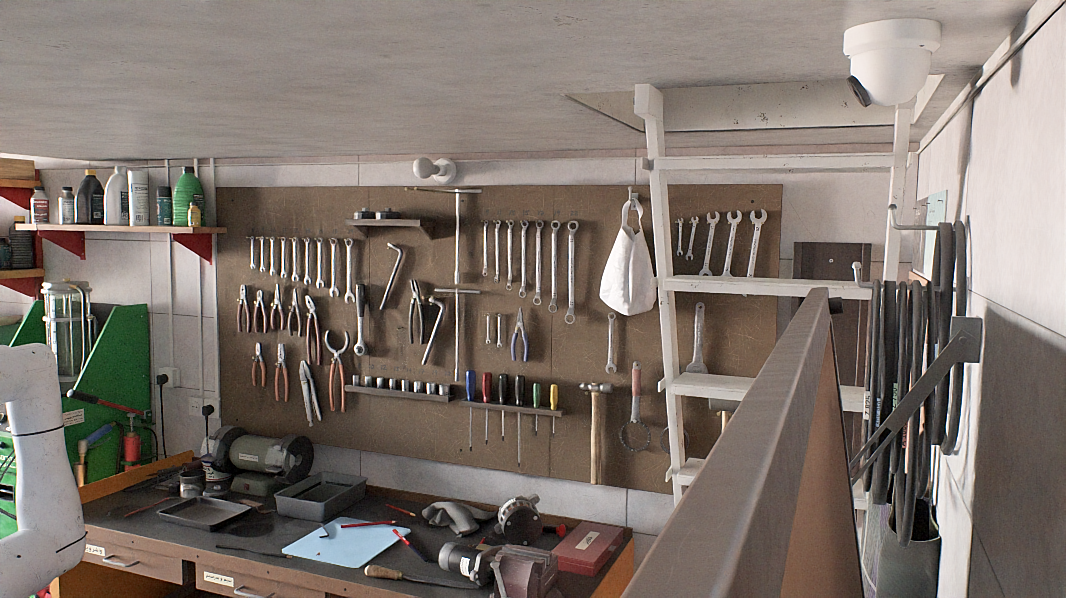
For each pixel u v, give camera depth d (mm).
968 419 1070
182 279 3042
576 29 931
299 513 2516
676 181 2293
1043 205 720
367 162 2676
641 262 2263
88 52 1101
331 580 2105
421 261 2594
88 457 2893
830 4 812
